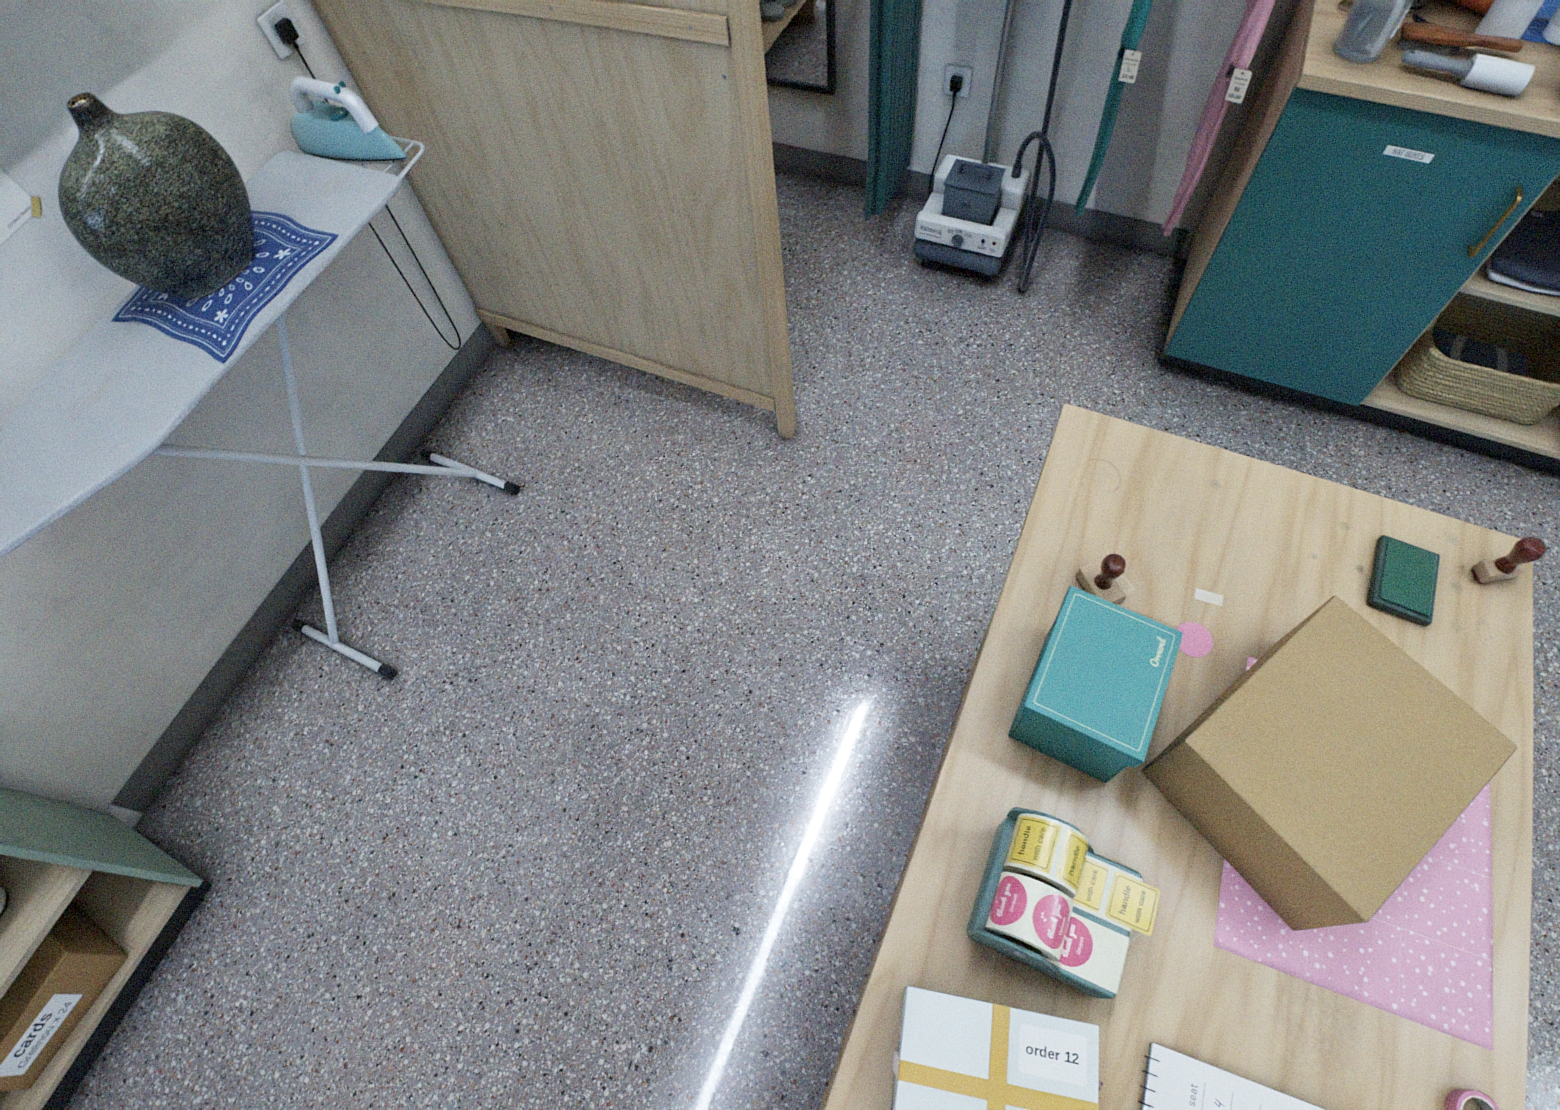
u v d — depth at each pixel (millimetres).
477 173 1839
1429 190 1498
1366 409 2023
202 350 1313
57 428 1260
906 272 2478
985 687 854
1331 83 1416
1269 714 691
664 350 2115
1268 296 1839
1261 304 1864
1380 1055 658
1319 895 641
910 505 2059
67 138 1291
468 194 1921
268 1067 1559
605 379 2381
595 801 1763
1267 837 660
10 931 1381
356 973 1632
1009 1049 624
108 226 1185
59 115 1270
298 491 1987
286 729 1922
